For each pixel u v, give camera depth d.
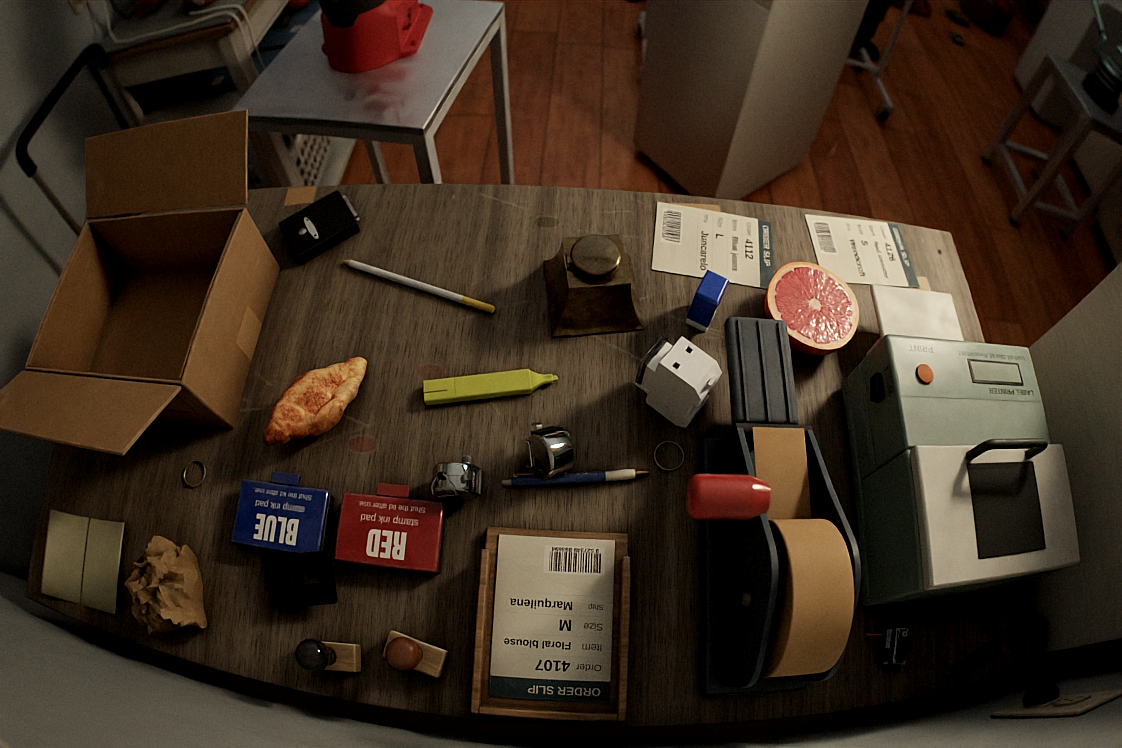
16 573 0.858
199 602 0.486
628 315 0.637
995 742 0.277
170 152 0.547
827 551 0.390
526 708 0.461
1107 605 0.400
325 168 1.792
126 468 0.551
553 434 0.549
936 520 0.427
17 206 0.859
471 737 0.479
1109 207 1.849
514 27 2.322
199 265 0.661
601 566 0.526
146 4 0.982
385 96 0.834
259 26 1.118
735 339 0.564
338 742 0.361
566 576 0.521
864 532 0.535
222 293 0.542
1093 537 0.445
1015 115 1.844
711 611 0.503
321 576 0.520
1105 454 0.444
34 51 0.781
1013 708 0.356
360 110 0.819
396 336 0.637
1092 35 1.774
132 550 0.511
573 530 0.553
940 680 0.482
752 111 1.476
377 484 0.564
